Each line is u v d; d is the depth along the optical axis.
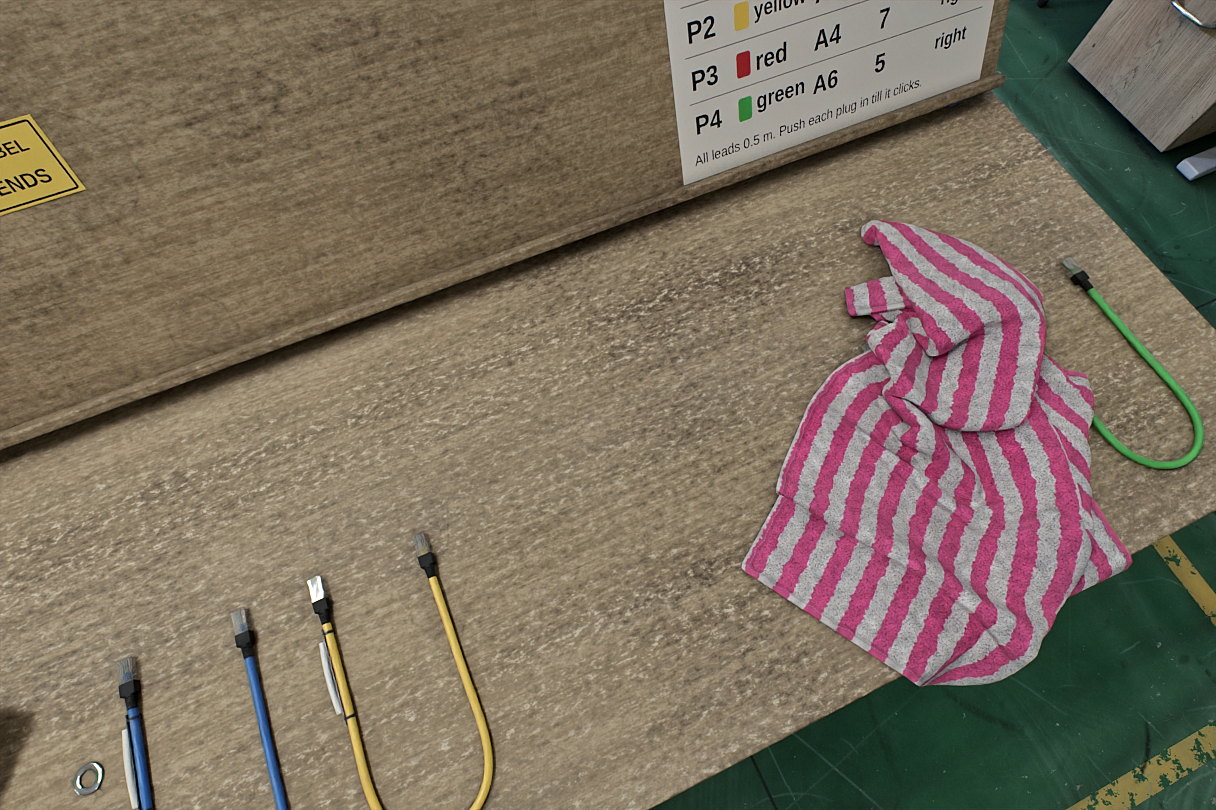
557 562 0.582
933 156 0.770
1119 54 1.780
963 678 0.572
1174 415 0.637
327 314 0.653
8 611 0.566
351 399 0.646
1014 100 1.898
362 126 0.569
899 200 0.744
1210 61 1.596
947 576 0.547
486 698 0.538
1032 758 1.224
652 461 0.620
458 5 0.543
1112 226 0.729
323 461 0.620
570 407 0.642
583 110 0.631
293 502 0.604
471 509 0.601
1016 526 0.568
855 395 0.636
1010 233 0.725
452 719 0.532
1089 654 1.297
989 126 0.789
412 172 0.606
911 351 0.632
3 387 0.584
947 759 1.224
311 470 0.617
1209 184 1.772
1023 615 0.542
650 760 0.520
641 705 0.535
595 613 0.564
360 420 0.637
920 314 0.633
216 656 0.551
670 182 0.711
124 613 0.565
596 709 0.534
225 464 0.619
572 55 0.599
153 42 0.485
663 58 0.631
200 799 0.509
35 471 0.617
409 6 0.531
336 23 0.519
